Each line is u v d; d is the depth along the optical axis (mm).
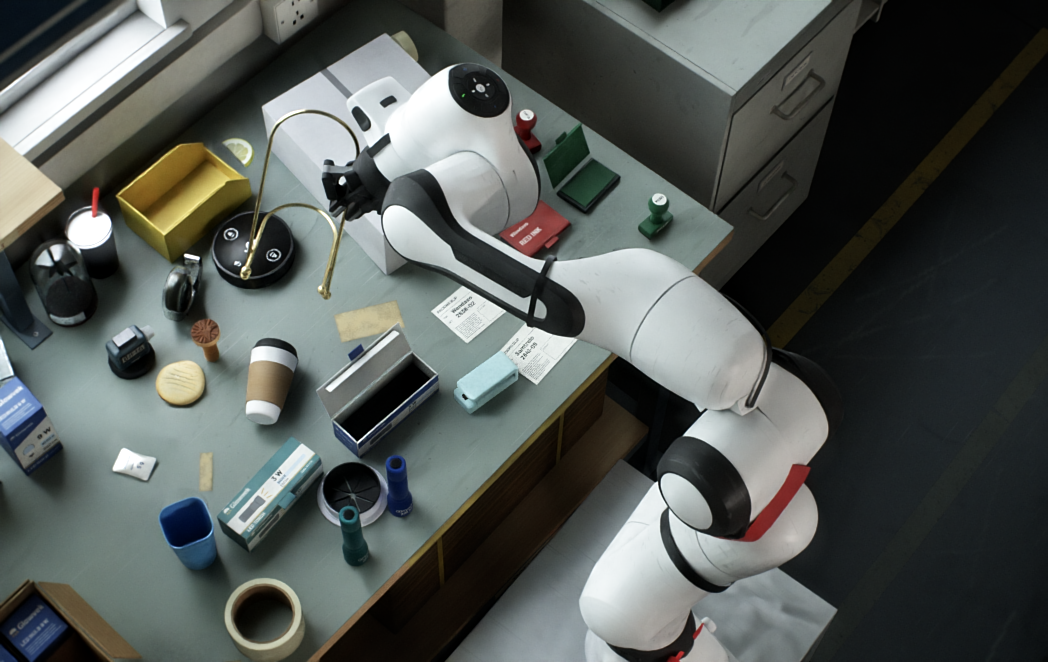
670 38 2585
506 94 1604
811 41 2678
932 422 3029
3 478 2038
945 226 3284
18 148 2080
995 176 3361
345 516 1885
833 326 3143
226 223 2231
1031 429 3025
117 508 2020
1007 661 2765
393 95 1715
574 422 2676
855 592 2835
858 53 3540
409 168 1676
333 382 2024
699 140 2669
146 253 2236
